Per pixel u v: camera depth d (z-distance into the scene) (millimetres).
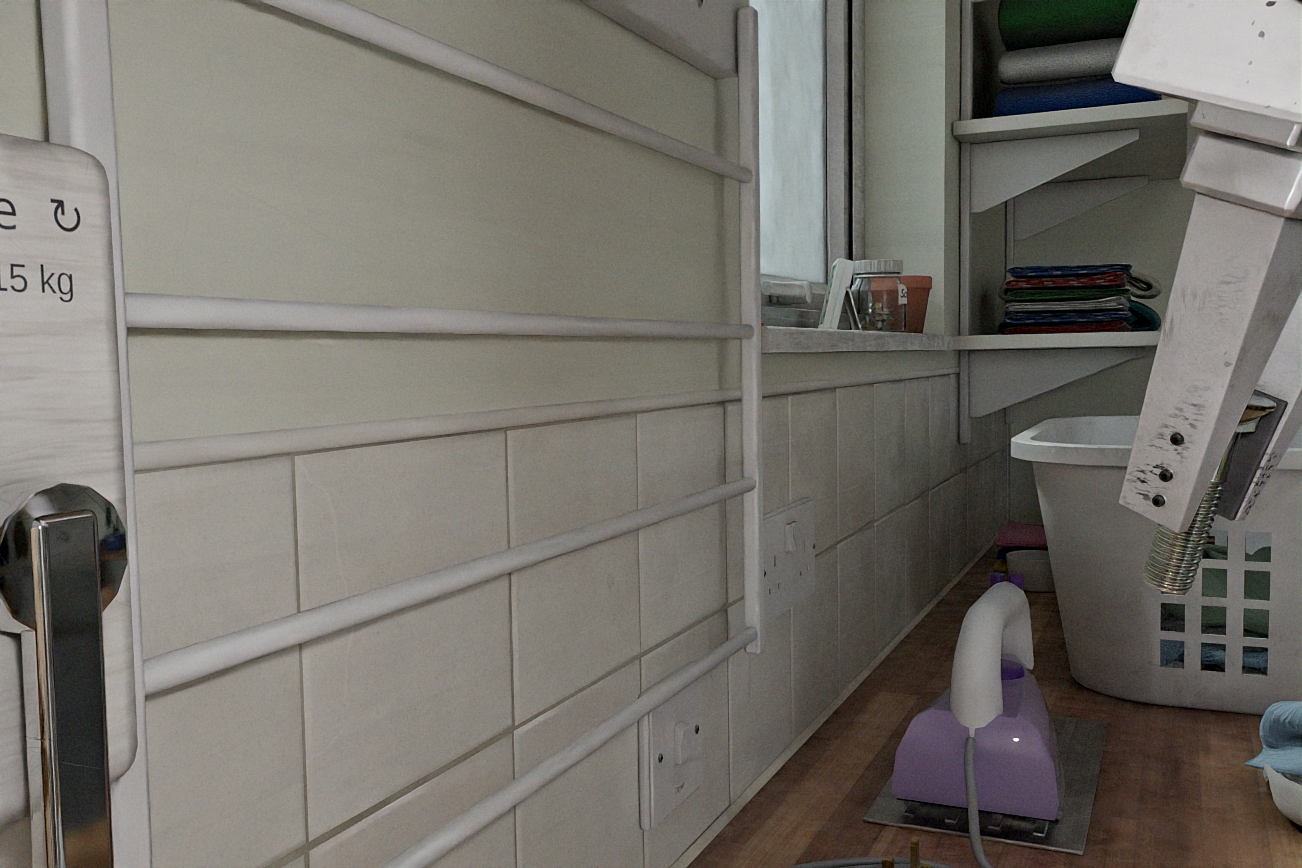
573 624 643
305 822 450
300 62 439
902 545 1407
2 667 250
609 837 688
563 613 632
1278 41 221
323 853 457
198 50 394
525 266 590
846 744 1019
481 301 553
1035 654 1309
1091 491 1099
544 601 613
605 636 679
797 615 1022
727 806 868
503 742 578
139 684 329
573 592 642
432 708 522
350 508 469
